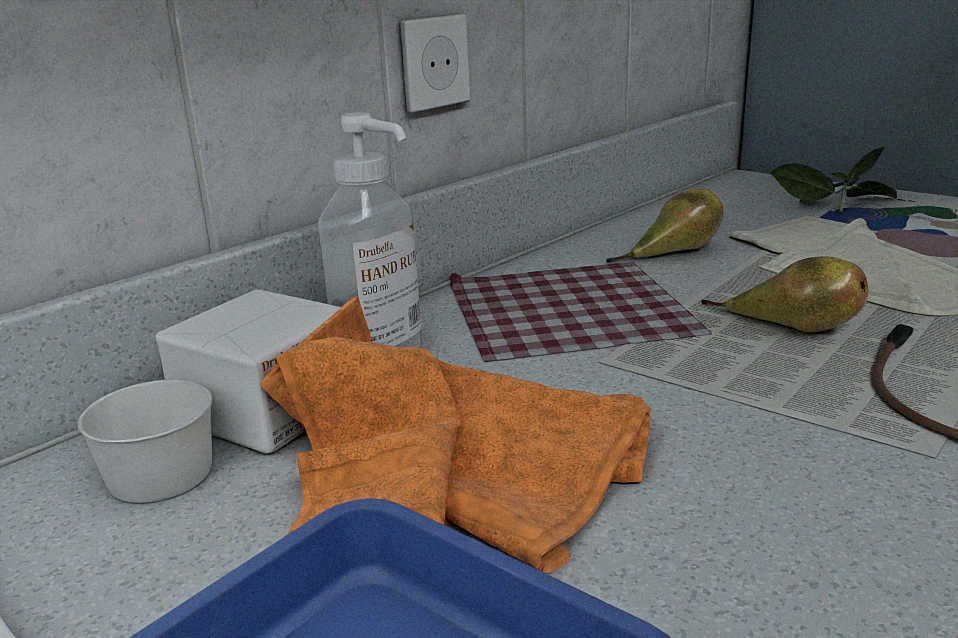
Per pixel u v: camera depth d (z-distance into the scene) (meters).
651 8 1.082
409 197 0.831
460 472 0.547
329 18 0.733
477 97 0.890
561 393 0.588
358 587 0.456
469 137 0.895
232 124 0.690
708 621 0.426
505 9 0.889
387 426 0.560
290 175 0.742
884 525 0.490
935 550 0.468
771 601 0.437
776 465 0.550
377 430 0.558
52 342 0.601
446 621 0.430
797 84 1.252
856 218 1.031
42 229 0.602
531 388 0.591
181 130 0.659
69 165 0.605
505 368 0.698
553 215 0.995
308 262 0.748
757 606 0.434
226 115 0.684
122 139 0.628
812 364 0.678
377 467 0.516
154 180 0.653
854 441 0.573
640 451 0.556
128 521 0.526
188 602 0.397
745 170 1.349
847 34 1.185
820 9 1.199
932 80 1.132
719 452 0.567
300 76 0.726
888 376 0.654
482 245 0.914
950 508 0.502
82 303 0.610
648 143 1.108
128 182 0.638
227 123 0.686
